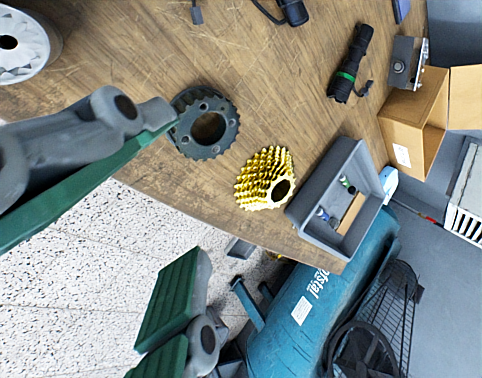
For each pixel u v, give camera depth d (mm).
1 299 640
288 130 316
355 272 1267
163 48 183
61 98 139
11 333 668
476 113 605
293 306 1197
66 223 748
